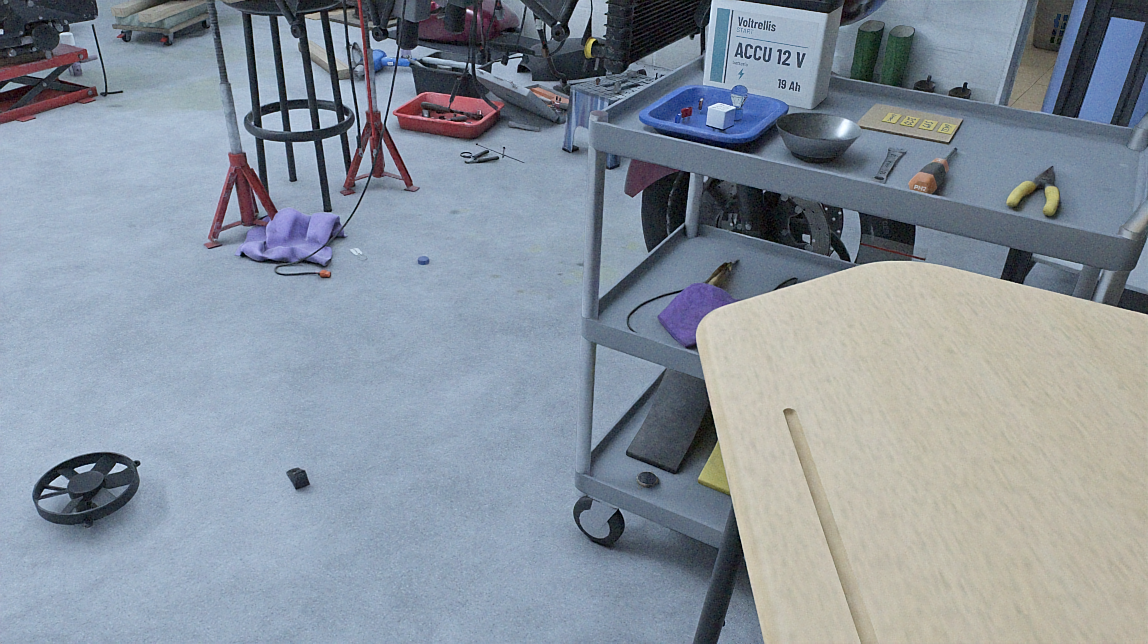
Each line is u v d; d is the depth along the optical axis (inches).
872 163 46.62
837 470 26.47
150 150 125.90
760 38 53.42
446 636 57.52
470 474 70.70
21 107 134.62
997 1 132.08
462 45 176.89
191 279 95.44
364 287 95.19
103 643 56.22
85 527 62.29
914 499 25.51
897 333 33.13
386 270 98.52
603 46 72.73
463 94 146.07
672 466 62.39
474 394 79.68
